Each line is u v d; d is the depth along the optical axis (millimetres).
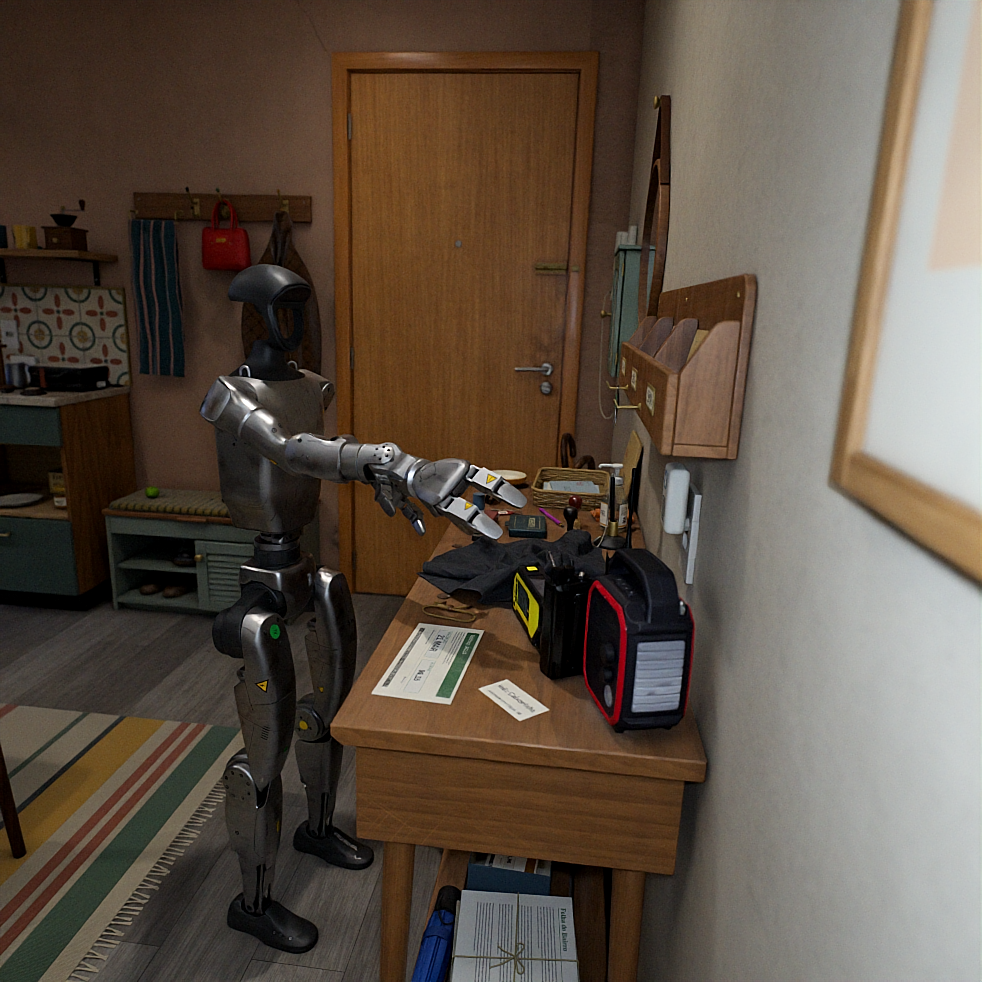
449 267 2859
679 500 930
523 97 2684
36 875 1607
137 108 2858
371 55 2697
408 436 3041
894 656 369
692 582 945
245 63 2771
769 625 591
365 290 2920
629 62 2613
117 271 3023
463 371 2949
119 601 2967
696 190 1122
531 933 1167
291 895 1583
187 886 1597
